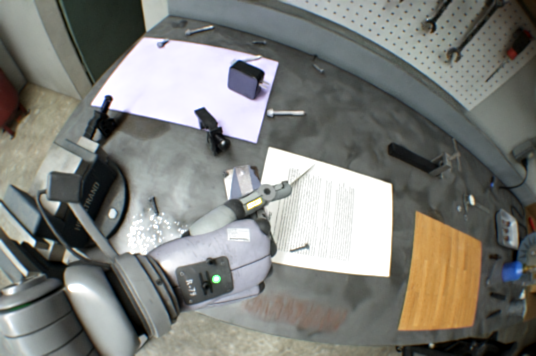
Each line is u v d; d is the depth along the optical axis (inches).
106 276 4.15
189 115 16.47
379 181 18.47
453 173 22.16
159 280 4.69
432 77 19.41
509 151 21.93
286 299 13.32
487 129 21.57
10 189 5.70
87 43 39.01
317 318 13.20
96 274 3.77
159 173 14.43
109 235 11.68
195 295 5.52
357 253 15.57
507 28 9.25
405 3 13.75
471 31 11.44
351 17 17.41
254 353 38.99
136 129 15.14
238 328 40.64
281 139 17.65
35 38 25.12
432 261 16.82
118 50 54.66
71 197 3.89
